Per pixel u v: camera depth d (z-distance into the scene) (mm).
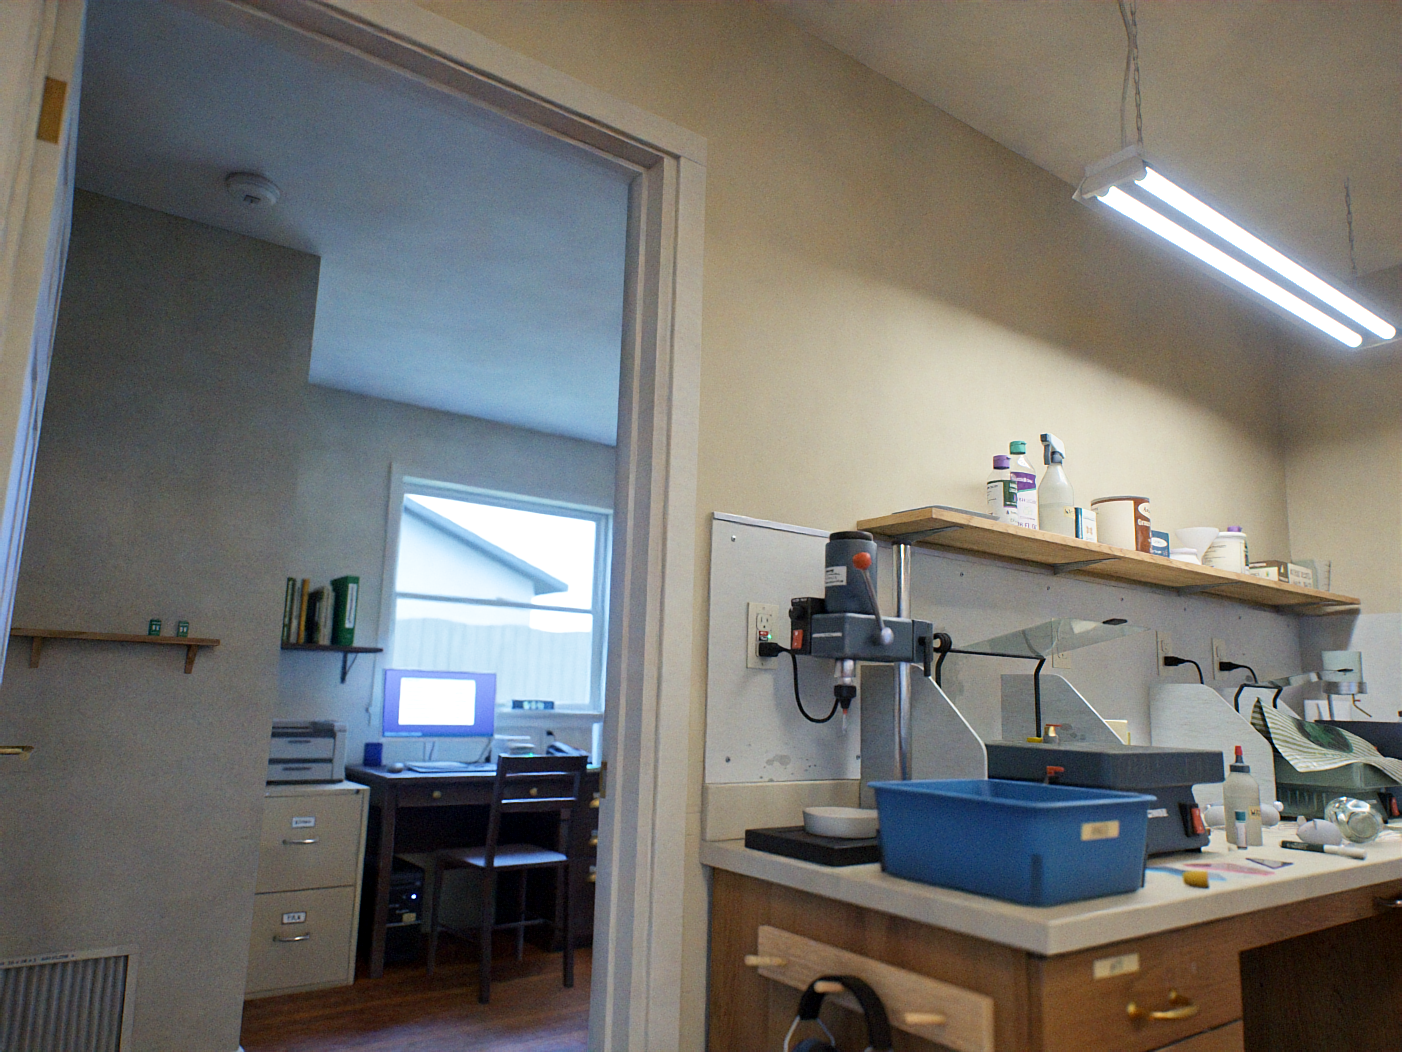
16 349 1195
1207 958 1263
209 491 2772
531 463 4945
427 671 4303
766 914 1423
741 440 1714
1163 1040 1180
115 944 2509
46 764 2468
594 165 1720
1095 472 2393
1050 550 2021
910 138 2110
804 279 1859
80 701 2527
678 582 1577
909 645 1570
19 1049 2329
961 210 2191
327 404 4362
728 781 1597
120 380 2672
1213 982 1265
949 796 1199
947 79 2086
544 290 3249
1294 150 2306
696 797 1564
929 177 2134
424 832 4314
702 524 1639
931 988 1148
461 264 3071
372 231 2868
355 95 2210
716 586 1631
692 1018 1509
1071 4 1853
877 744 1731
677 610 1569
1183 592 2526
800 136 1901
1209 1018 1249
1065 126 2241
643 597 1562
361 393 4455
